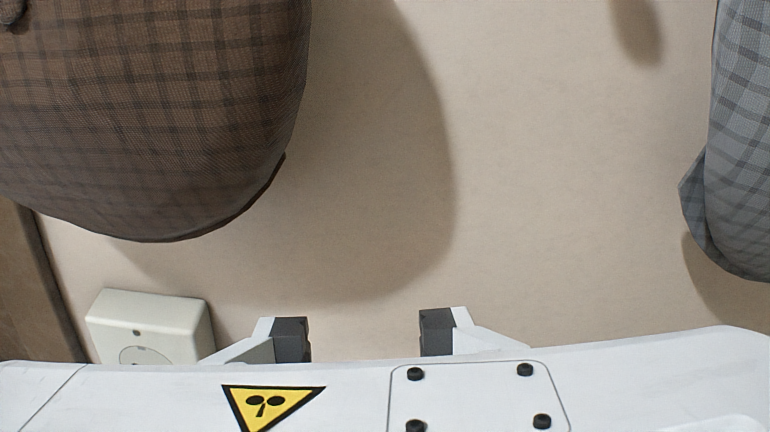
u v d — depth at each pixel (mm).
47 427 96
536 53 275
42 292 376
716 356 108
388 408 103
